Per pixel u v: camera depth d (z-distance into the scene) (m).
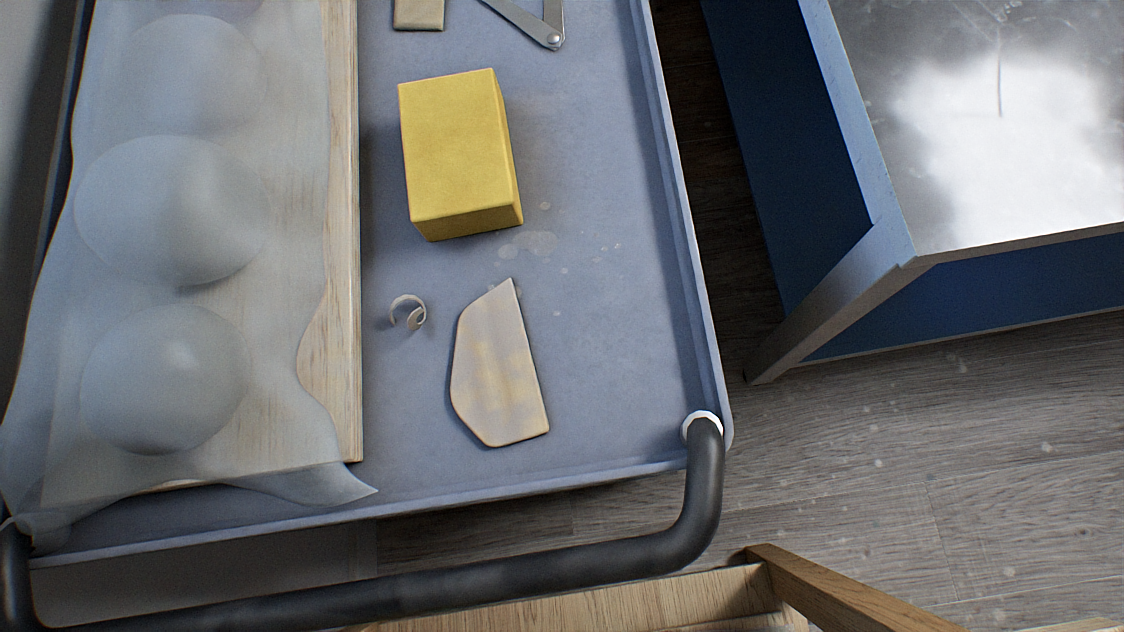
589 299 0.459
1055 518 1.154
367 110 0.513
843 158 1.138
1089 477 1.176
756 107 1.175
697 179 1.385
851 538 1.148
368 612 0.358
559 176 0.491
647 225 0.477
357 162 0.492
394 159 0.498
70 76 0.502
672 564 0.364
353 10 0.534
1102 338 1.260
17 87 0.561
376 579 0.368
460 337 0.445
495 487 0.398
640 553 0.364
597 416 0.432
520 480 0.417
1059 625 0.364
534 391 0.432
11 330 0.523
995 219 0.490
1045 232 0.486
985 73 0.533
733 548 1.146
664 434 0.427
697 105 1.446
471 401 0.430
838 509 1.164
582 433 0.428
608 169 0.492
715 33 1.230
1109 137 0.512
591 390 0.437
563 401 0.435
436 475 0.421
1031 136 0.513
